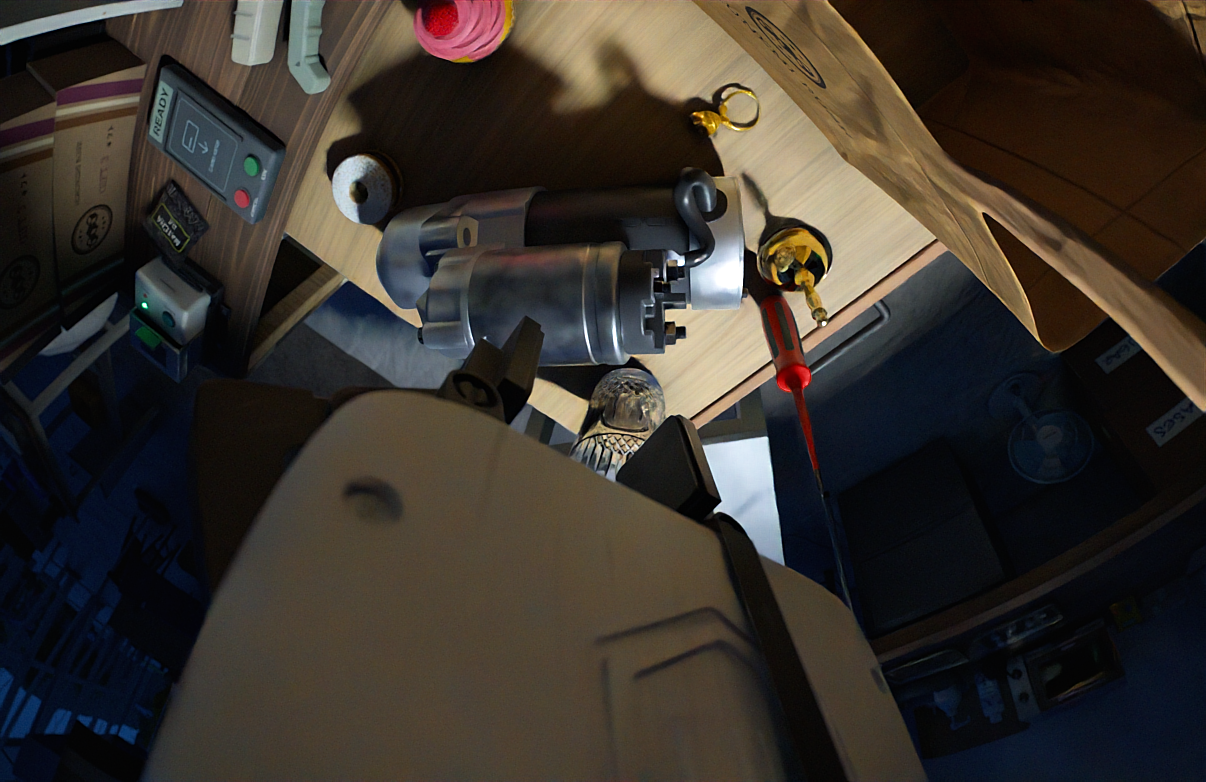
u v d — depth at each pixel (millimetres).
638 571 54
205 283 348
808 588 82
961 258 170
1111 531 859
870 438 1533
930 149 103
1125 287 51
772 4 114
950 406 1437
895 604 1294
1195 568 893
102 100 184
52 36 120
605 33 270
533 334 118
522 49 275
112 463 1285
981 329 1243
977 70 259
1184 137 113
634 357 444
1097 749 980
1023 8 161
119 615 1732
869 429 1506
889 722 63
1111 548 816
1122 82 138
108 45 175
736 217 277
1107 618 1083
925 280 1158
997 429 1500
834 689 60
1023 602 921
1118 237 125
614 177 338
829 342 1297
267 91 252
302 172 310
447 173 333
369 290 399
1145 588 963
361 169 303
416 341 1327
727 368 450
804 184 336
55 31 122
